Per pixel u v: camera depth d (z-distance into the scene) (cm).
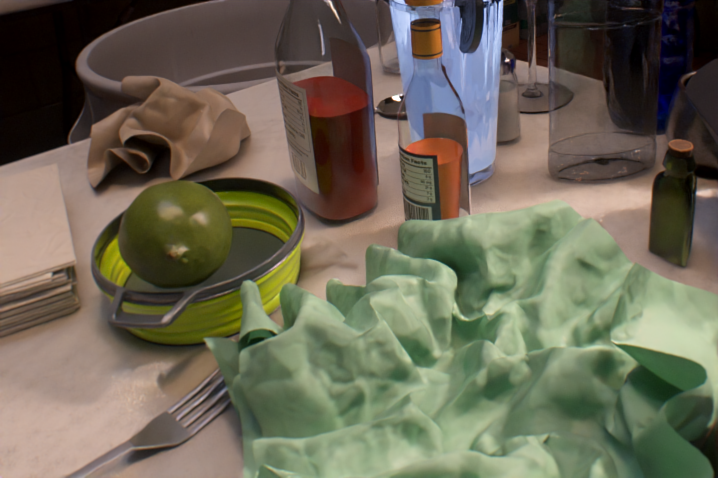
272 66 140.7
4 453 30.7
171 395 34.2
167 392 34.4
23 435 31.8
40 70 216.6
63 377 35.6
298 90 46.4
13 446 31.1
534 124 63.8
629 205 49.3
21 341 38.4
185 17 132.2
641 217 47.7
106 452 29.6
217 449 30.9
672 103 54.3
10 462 30.2
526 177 54.3
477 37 45.6
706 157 51.4
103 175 55.0
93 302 41.8
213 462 30.2
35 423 32.5
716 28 284.7
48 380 35.4
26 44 212.3
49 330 39.3
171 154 56.5
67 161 61.6
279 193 46.9
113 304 35.2
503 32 303.6
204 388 34.7
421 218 44.1
